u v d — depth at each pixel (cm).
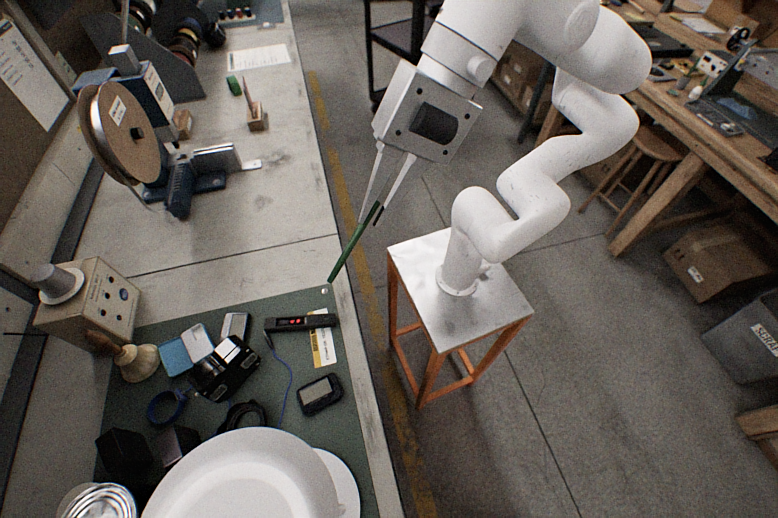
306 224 88.3
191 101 123.0
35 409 58.7
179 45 123.7
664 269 194.6
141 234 84.6
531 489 128.4
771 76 115.6
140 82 70.2
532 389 151.6
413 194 224.1
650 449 137.4
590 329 170.2
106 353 65.7
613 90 48.4
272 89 129.4
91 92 58.2
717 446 138.1
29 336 66.6
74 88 66.8
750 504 124.8
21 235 70.9
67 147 90.9
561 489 128.6
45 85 89.3
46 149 86.8
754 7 166.7
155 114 76.7
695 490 128.2
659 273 192.7
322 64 333.2
